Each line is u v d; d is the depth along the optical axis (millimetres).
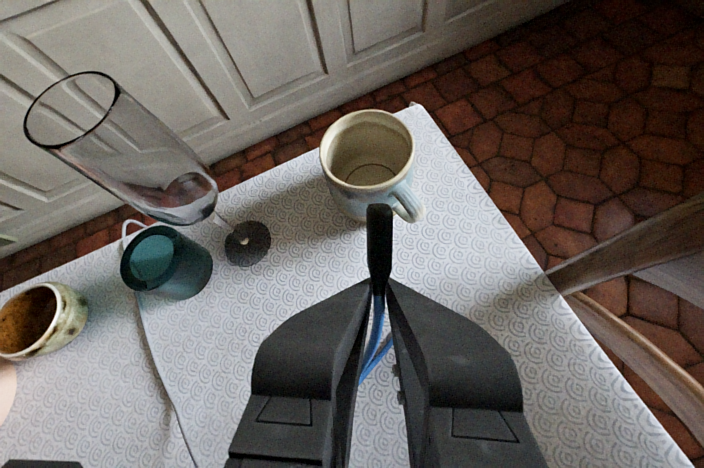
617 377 255
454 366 65
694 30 1284
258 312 325
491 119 1278
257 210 373
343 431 92
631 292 958
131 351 330
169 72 1009
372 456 262
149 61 959
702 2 1275
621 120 1182
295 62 1160
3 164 1058
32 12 785
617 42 1322
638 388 868
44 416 319
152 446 292
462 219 328
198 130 1254
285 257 344
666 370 296
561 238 1050
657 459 234
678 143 1114
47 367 338
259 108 1268
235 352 313
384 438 265
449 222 329
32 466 61
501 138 1236
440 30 1297
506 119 1263
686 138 1119
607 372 257
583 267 272
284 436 61
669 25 1312
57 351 344
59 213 1306
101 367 329
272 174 389
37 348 294
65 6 795
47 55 856
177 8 873
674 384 295
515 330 280
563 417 251
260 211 371
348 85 1345
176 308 341
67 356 340
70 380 329
